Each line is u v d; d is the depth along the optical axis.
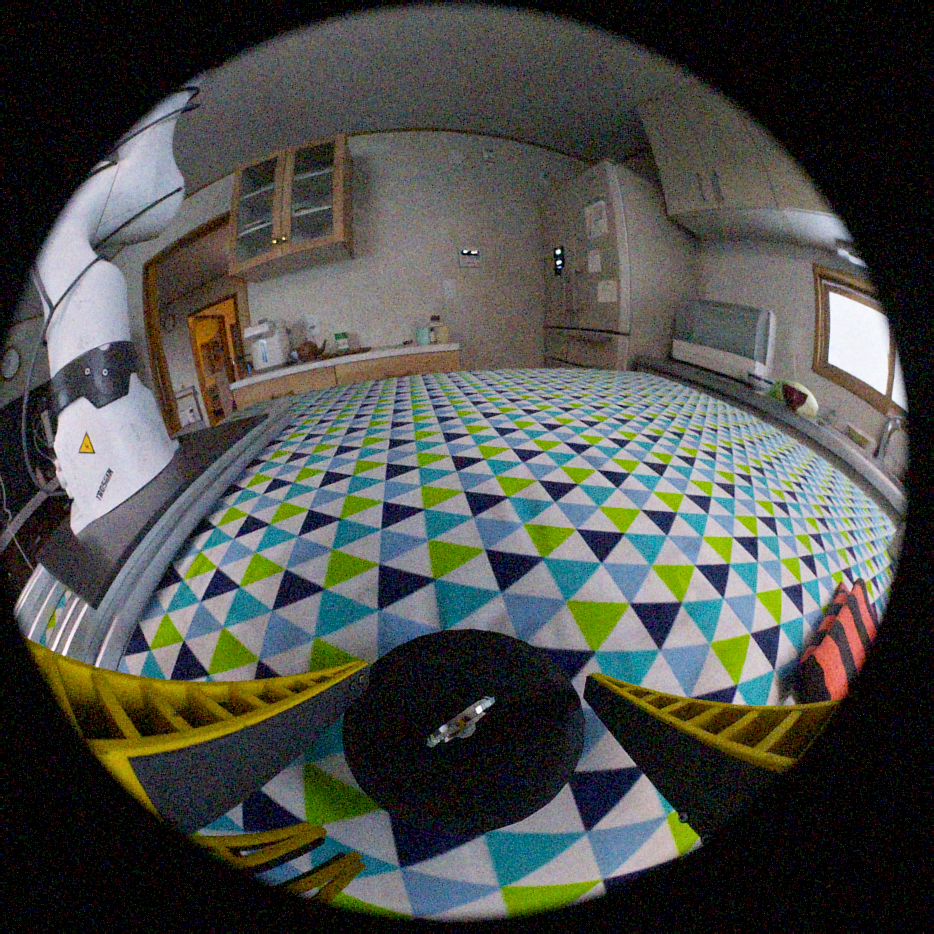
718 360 0.621
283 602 0.110
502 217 1.125
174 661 0.058
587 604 0.104
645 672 0.066
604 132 0.501
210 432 0.245
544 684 0.065
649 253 0.702
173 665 0.056
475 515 0.171
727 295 0.635
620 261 0.724
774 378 0.519
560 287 1.176
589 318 1.036
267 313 1.152
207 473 0.185
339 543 0.152
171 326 2.184
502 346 1.527
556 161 0.899
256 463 0.261
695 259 0.707
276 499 0.196
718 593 0.083
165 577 0.104
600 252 0.802
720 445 0.235
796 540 0.078
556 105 0.390
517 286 1.357
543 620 0.101
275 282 1.078
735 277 0.536
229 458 0.231
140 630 0.061
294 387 1.008
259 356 1.021
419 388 0.516
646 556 0.121
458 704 0.061
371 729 0.053
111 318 0.071
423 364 1.080
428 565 0.136
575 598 0.108
